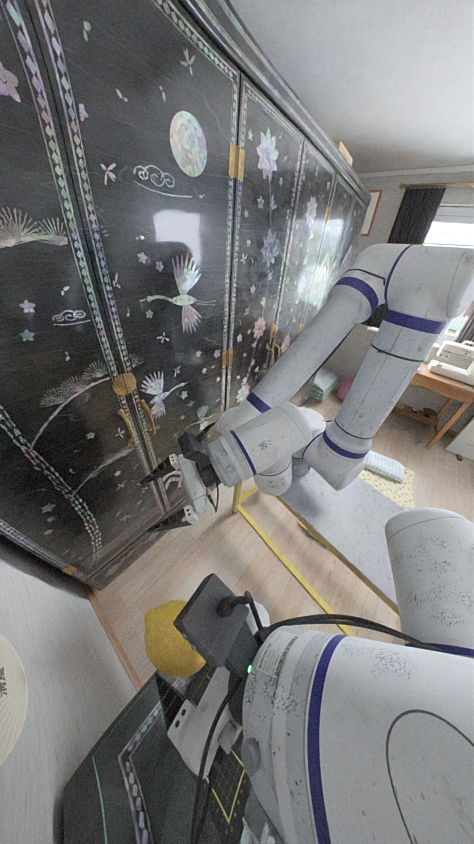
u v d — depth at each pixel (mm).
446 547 183
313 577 1092
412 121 1011
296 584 1064
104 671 598
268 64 443
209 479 359
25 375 393
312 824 71
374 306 482
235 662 127
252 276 777
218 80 392
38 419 444
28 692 328
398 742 69
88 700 444
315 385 2440
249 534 1277
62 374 446
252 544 1229
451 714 68
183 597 996
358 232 1397
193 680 380
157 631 210
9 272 313
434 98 852
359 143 1295
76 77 261
